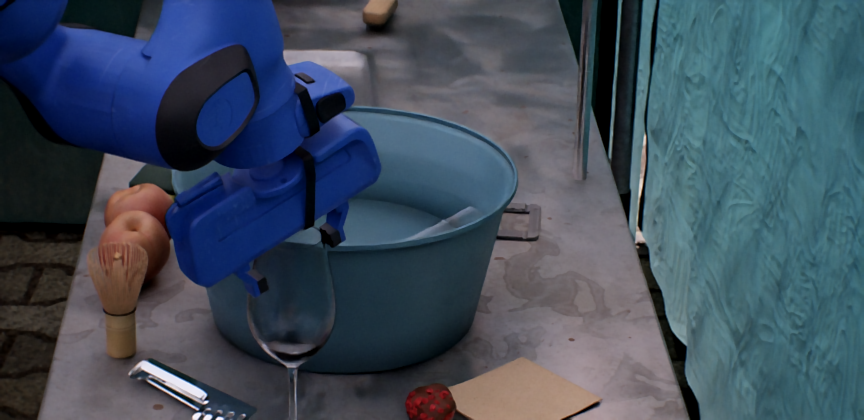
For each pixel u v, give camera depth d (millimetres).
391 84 2797
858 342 2466
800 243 2833
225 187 1732
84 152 4099
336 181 1786
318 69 1755
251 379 2044
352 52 2847
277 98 1674
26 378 3640
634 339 2144
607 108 4117
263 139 1683
